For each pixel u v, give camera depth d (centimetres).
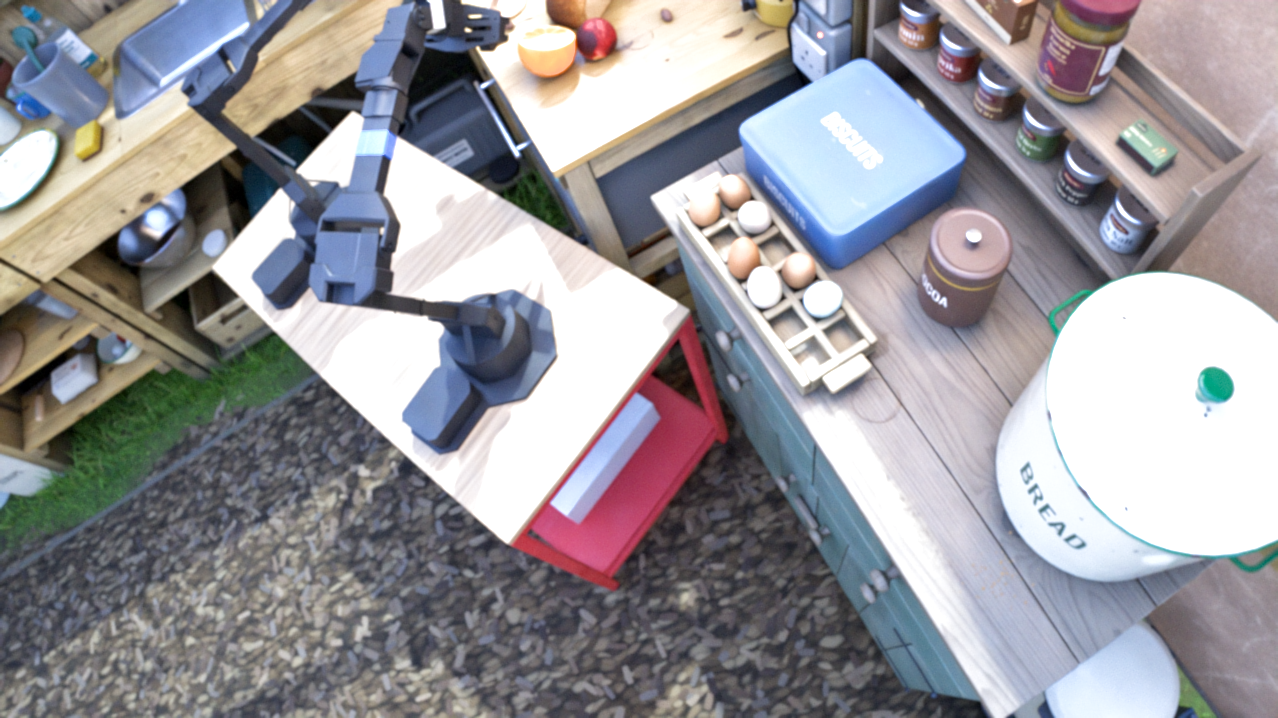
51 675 193.2
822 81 101.2
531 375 120.5
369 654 179.0
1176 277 64.7
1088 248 78.1
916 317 93.8
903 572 81.6
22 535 216.9
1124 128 68.5
